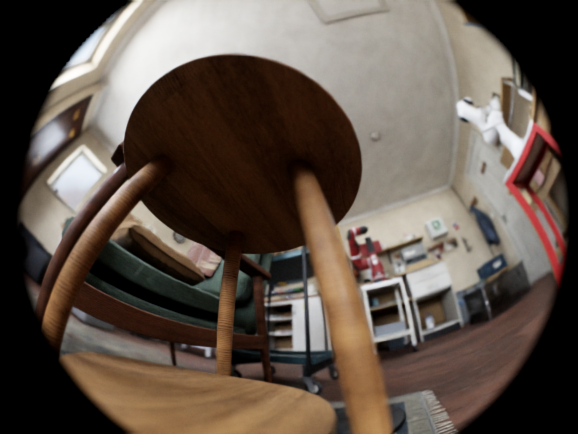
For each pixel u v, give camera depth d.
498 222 1.289
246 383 0.165
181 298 0.391
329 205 0.296
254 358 0.693
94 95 0.827
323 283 0.119
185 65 0.114
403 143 2.010
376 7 0.651
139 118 0.149
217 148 0.206
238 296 0.662
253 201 0.286
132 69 0.949
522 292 0.524
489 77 0.524
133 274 0.285
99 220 0.107
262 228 0.345
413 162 2.241
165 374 0.117
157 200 0.273
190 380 0.128
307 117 0.179
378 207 3.052
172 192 0.261
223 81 0.139
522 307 0.334
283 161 0.227
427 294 1.469
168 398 0.064
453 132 1.700
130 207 0.149
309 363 0.570
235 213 0.308
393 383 0.437
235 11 0.760
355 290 0.111
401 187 2.659
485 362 0.192
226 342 0.236
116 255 0.256
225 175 0.242
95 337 0.390
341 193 0.274
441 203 2.449
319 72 1.391
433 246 2.164
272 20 0.902
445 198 2.445
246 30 0.971
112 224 0.122
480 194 1.601
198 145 0.199
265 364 0.503
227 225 0.336
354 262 1.817
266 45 1.136
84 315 0.503
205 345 0.333
